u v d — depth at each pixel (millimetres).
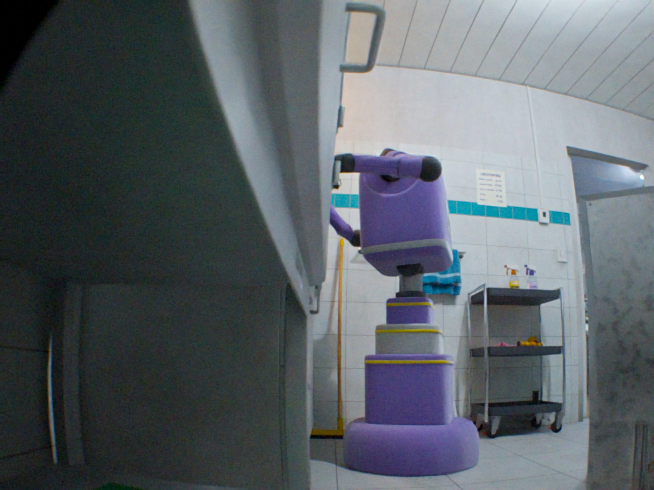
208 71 109
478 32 2596
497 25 2507
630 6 2106
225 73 124
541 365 2857
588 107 3351
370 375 1741
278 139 262
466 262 2901
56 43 114
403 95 2995
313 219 438
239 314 874
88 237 415
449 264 2029
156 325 829
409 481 1485
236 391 851
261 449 845
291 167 306
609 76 2956
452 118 3047
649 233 1034
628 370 1029
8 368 482
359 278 2742
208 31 96
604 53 2674
